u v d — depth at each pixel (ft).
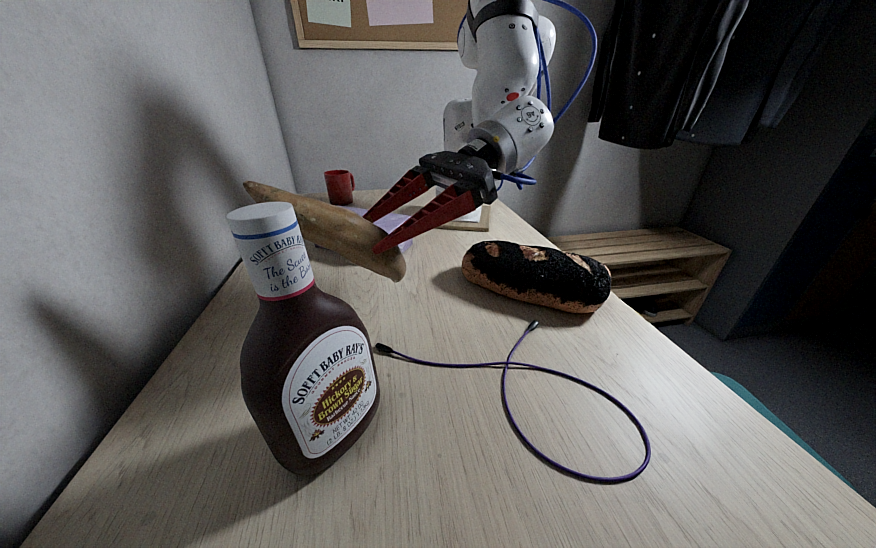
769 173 4.059
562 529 0.802
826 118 3.498
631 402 1.130
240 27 2.688
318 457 0.869
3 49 0.917
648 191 4.889
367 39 3.254
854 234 4.095
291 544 0.780
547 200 4.649
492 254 1.731
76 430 1.012
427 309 1.630
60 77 1.078
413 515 0.832
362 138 3.759
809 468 0.927
